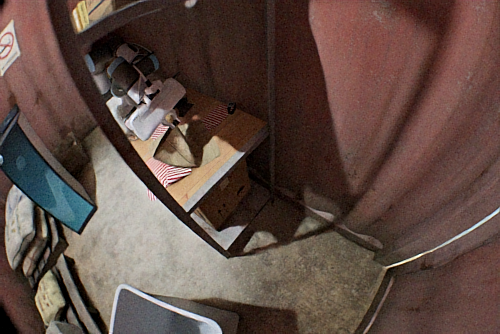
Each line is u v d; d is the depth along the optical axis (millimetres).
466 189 392
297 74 580
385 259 827
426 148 428
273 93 579
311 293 833
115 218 1047
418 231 600
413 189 553
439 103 338
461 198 403
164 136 531
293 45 507
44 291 344
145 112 445
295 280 882
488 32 146
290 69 572
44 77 786
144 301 512
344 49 411
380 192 656
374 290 807
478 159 337
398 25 300
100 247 892
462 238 399
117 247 919
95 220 1012
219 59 704
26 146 432
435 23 245
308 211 1081
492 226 271
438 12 222
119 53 480
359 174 707
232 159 599
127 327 368
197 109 762
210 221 812
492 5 97
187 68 881
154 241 983
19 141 372
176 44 780
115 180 1247
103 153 1429
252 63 635
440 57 281
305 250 987
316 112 630
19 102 579
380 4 282
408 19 279
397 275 711
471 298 210
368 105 487
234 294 831
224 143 640
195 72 891
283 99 670
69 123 1274
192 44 763
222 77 772
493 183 265
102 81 537
